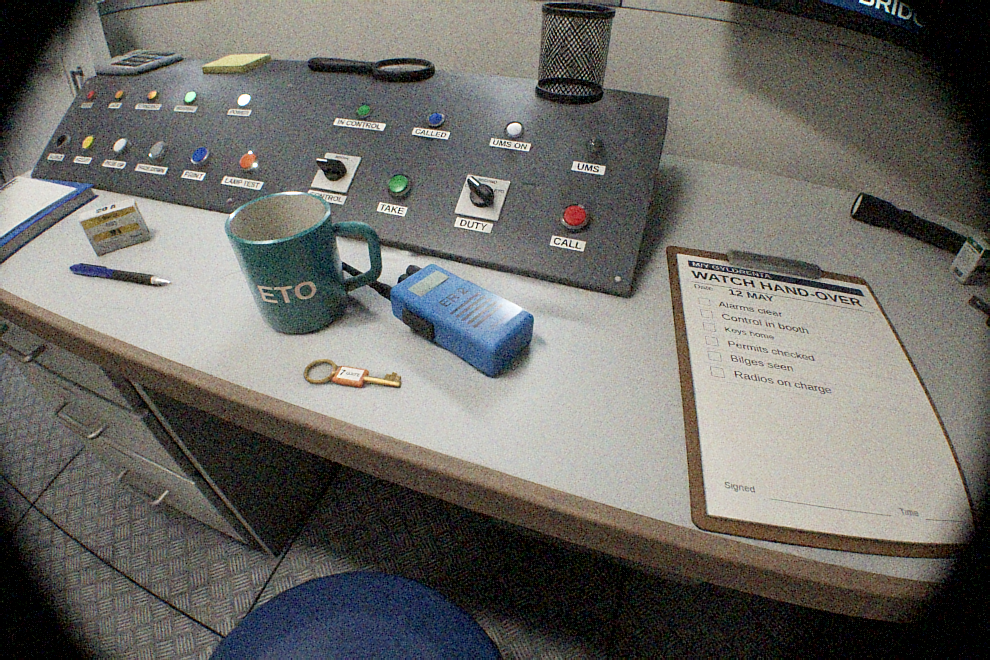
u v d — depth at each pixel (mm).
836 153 624
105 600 836
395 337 390
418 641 429
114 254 479
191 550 941
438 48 722
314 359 369
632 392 351
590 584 925
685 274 457
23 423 1149
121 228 474
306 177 530
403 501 1055
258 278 347
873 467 293
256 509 840
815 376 357
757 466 296
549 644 839
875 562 249
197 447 665
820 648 807
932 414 326
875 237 545
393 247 490
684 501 285
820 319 411
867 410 331
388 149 523
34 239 507
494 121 511
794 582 246
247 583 900
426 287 387
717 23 576
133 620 816
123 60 694
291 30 774
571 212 453
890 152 593
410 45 732
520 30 666
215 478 716
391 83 569
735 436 314
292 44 792
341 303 401
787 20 542
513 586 921
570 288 446
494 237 469
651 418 333
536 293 439
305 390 345
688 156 706
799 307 423
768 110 623
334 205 512
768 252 505
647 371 367
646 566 919
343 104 555
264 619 441
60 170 627
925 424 319
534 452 310
